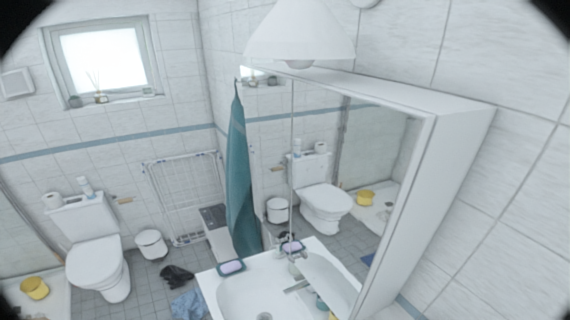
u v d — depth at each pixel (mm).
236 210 1468
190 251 2295
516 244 387
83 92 1590
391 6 440
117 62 1587
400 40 453
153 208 2149
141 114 1692
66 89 1511
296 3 398
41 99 1370
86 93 1591
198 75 1709
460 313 521
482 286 460
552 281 343
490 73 347
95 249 1752
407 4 412
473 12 330
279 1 413
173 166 1956
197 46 1597
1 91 1227
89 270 1584
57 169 1635
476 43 347
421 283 604
